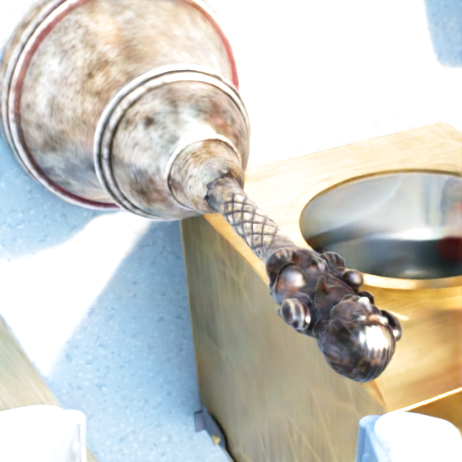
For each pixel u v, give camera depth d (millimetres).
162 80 322
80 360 428
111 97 329
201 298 420
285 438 367
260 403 383
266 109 415
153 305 431
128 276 421
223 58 373
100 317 424
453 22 432
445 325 317
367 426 142
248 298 366
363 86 428
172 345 443
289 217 376
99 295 419
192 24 361
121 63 336
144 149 314
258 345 369
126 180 323
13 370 1288
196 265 414
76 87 342
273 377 363
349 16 412
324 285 244
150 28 348
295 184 406
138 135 316
